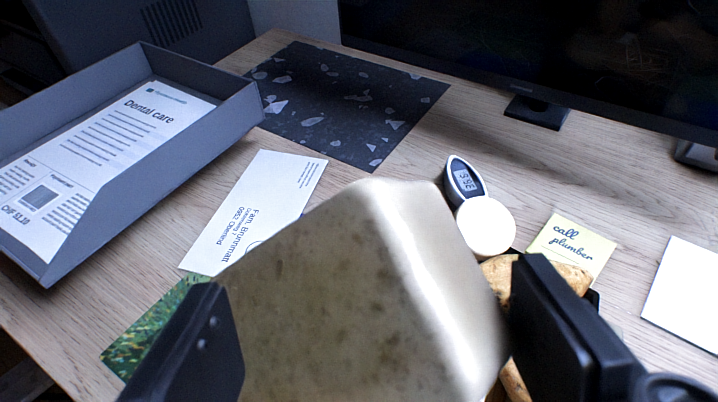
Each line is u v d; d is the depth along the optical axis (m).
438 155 0.641
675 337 0.433
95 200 0.447
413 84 0.775
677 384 0.068
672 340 0.431
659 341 0.431
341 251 0.097
